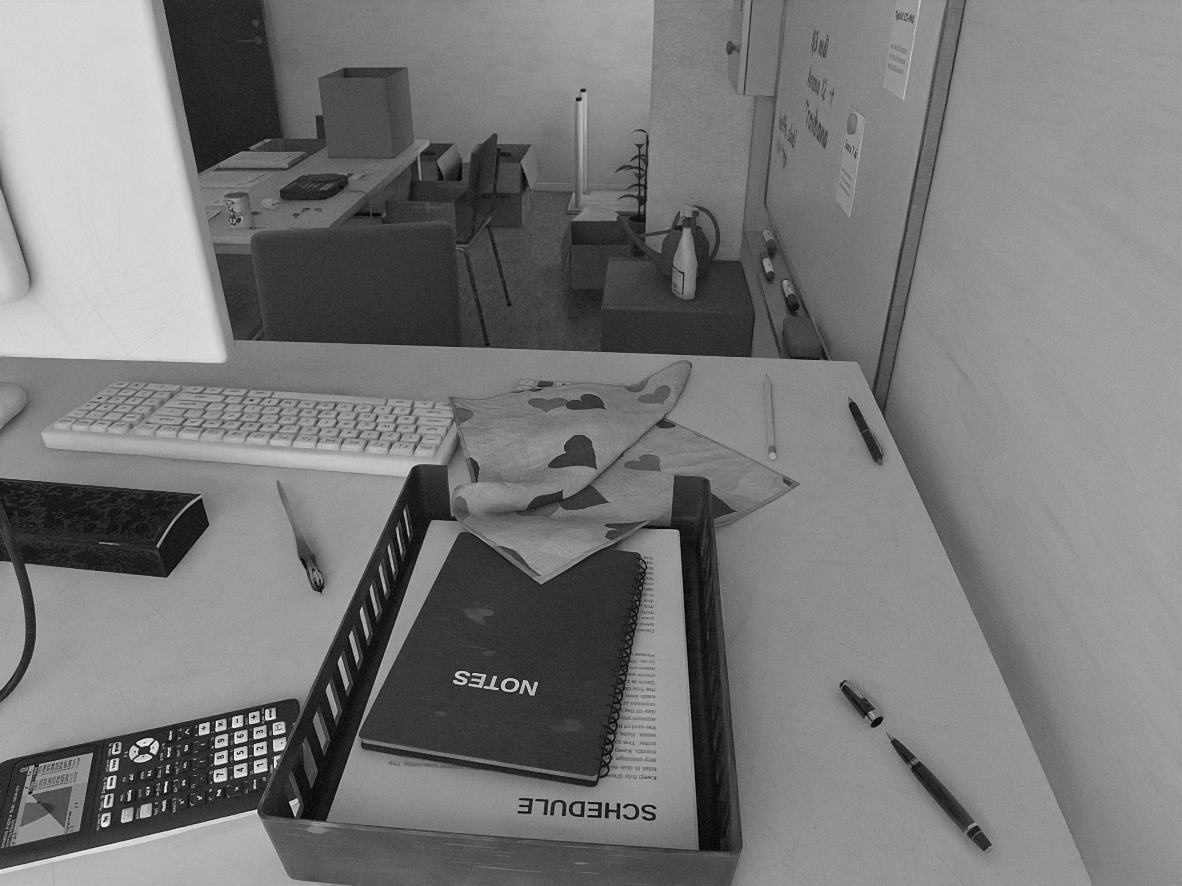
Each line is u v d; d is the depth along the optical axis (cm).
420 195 375.4
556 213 540.5
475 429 86.1
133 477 81.4
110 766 50.5
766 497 78.7
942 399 87.9
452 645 56.8
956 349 84.5
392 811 47.0
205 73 547.2
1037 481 65.9
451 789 48.4
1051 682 61.8
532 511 76.6
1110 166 56.4
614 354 105.8
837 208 133.9
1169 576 48.3
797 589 67.7
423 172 498.3
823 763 53.2
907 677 59.5
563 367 102.6
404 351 106.5
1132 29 53.6
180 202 42.1
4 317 46.3
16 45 38.5
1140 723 50.3
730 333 240.1
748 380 99.8
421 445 82.1
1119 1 55.2
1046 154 65.9
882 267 107.3
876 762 53.2
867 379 112.7
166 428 84.8
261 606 65.7
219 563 70.2
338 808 47.1
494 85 554.8
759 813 50.1
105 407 89.0
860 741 54.7
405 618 60.7
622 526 69.8
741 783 51.9
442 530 69.8
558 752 49.3
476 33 538.6
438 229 175.5
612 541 66.9
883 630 63.6
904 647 62.0
